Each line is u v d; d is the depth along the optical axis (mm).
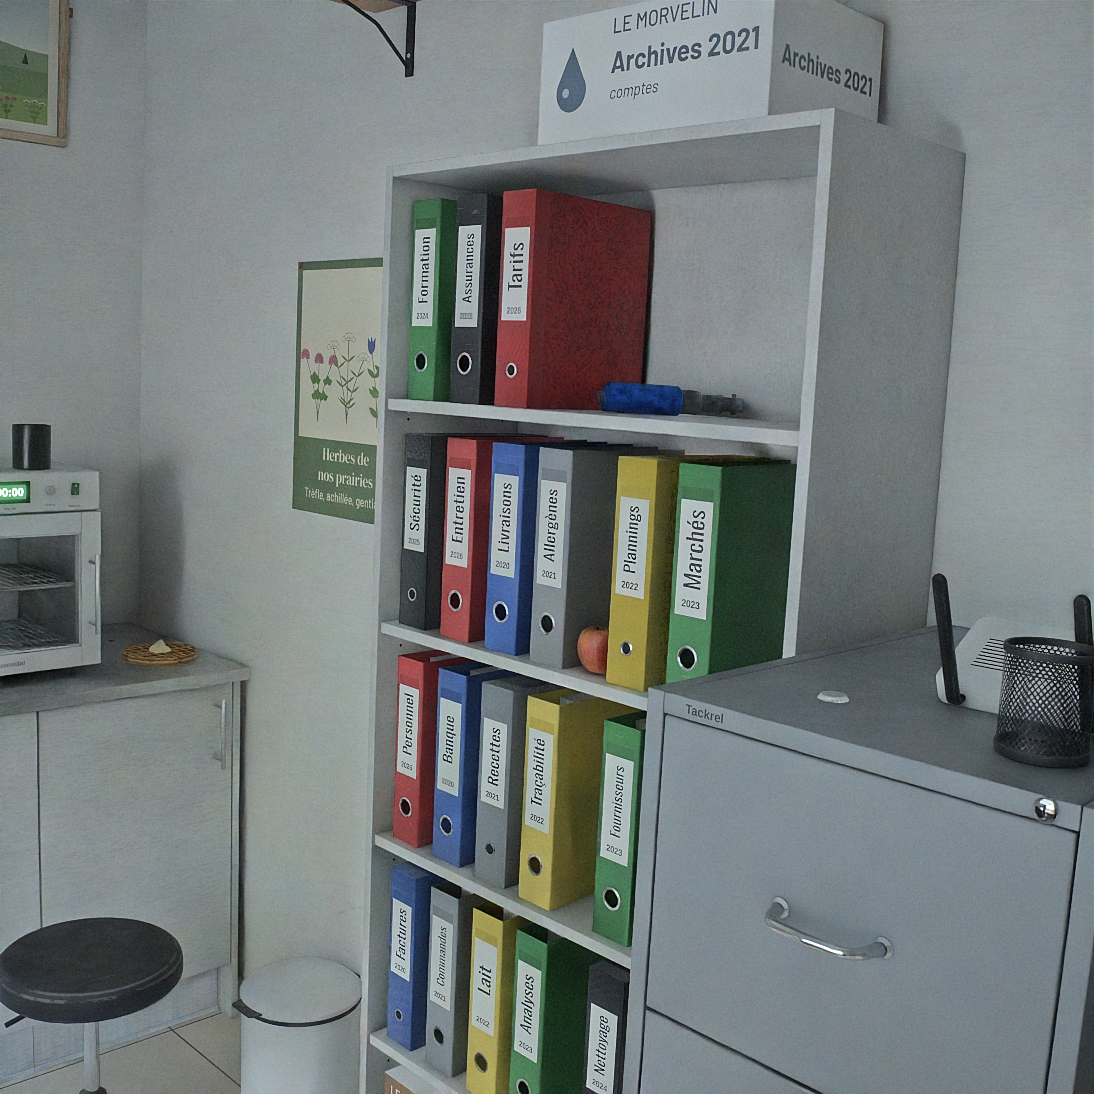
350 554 2684
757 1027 1197
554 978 1901
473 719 1998
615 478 1854
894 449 1604
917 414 1634
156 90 3178
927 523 1691
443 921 2054
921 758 1067
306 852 2879
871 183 1490
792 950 1163
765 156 1653
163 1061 2879
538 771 1869
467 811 2015
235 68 2904
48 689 2661
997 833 1011
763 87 1524
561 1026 1929
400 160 2487
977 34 1621
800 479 1482
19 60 2976
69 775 2705
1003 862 1008
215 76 2969
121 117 3185
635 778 1731
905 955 1078
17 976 2121
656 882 1280
